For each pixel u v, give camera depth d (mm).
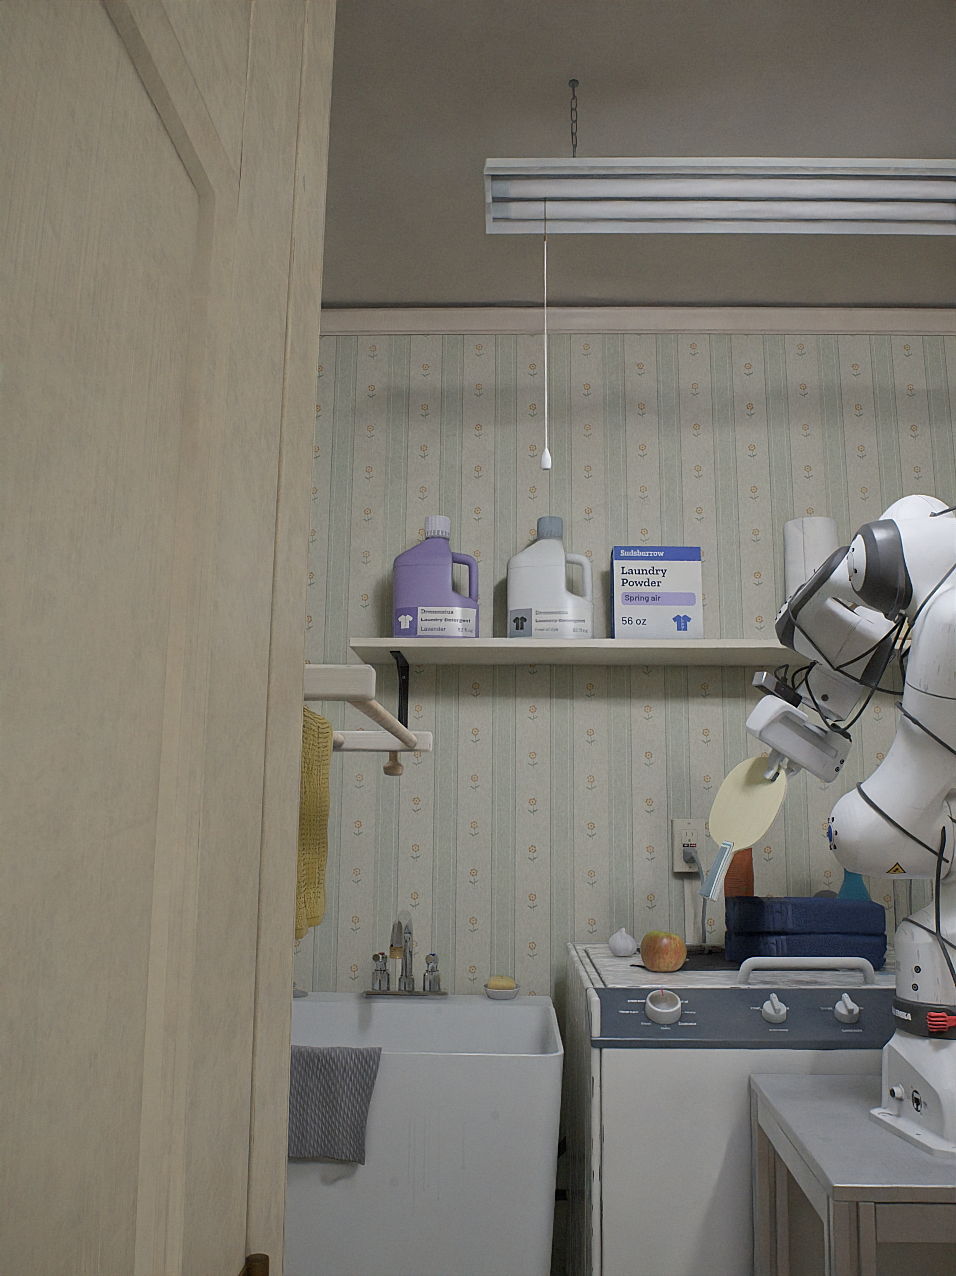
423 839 2263
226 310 325
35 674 212
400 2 1544
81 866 235
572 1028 1862
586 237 2182
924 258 2236
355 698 710
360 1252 1485
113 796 254
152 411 280
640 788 2269
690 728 2289
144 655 276
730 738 2283
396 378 2462
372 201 2060
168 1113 278
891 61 1648
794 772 1675
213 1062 308
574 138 1861
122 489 259
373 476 2418
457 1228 1485
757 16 1561
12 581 202
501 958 2212
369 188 2017
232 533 330
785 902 1757
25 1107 206
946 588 1145
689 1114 1397
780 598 2336
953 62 1644
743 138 1851
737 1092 1401
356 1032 1934
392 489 2411
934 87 1704
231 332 327
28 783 209
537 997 2025
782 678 1788
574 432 2423
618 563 2199
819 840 2236
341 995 2023
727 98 1747
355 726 2313
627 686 2311
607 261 2276
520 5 1548
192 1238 286
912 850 1171
